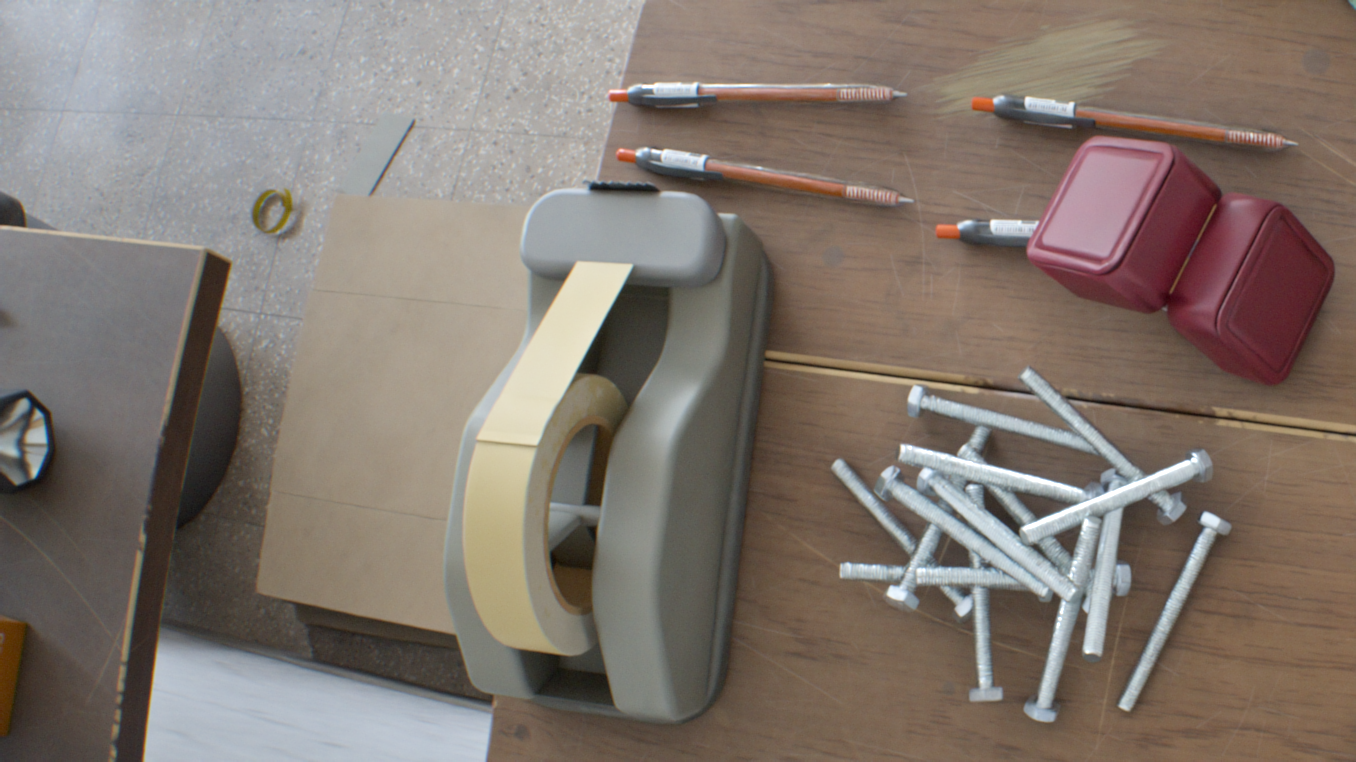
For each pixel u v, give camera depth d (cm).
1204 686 57.1
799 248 61.0
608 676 51.9
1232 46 62.4
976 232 59.8
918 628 57.8
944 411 58.2
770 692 57.3
